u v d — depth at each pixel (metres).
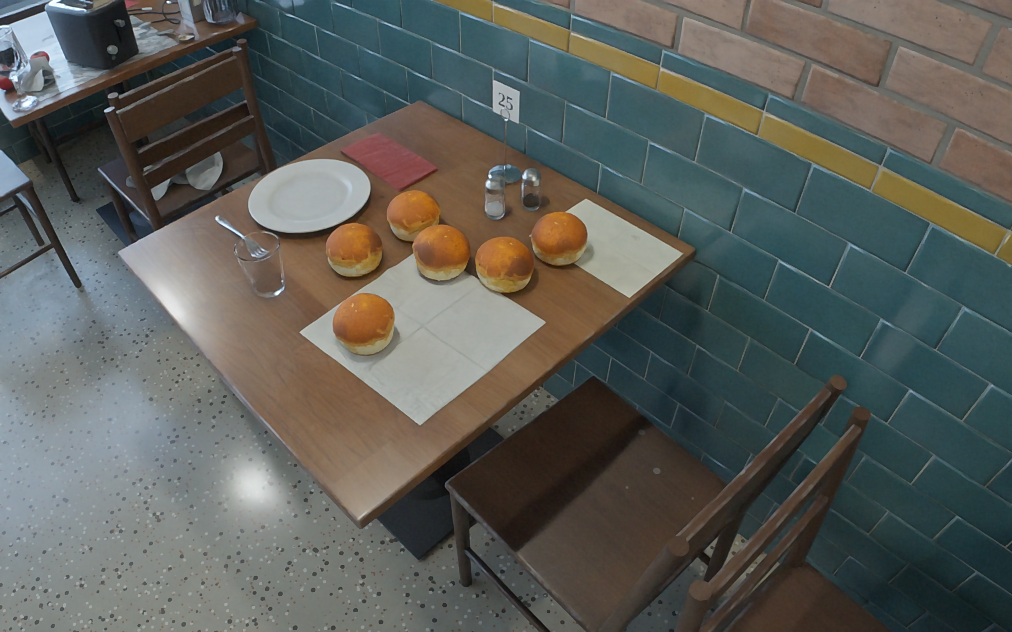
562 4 1.240
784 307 1.242
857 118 0.955
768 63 1.013
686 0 1.055
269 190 1.419
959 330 1.001
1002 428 1.022
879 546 1.362
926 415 1.124
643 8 1.119
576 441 1.365
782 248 1.179
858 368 1.186
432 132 1.597
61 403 1.979
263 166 2.033
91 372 2.065
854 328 1.151
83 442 1.885
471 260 1.291
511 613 1.579
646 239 1.334
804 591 1.142
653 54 1.158
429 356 1.131
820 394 0.954
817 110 1.000
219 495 1.782
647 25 1.133
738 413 1.482
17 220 2.611
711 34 1.057
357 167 1.465
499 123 1.549
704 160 1.202
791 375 1.314
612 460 1.334
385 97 1.820
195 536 1.698
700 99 1.139
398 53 1.675
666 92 1.182
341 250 1.217
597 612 1.127
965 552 1.199
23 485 1.779
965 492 1.136
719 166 1.185
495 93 1.359
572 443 1.361
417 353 1.136
